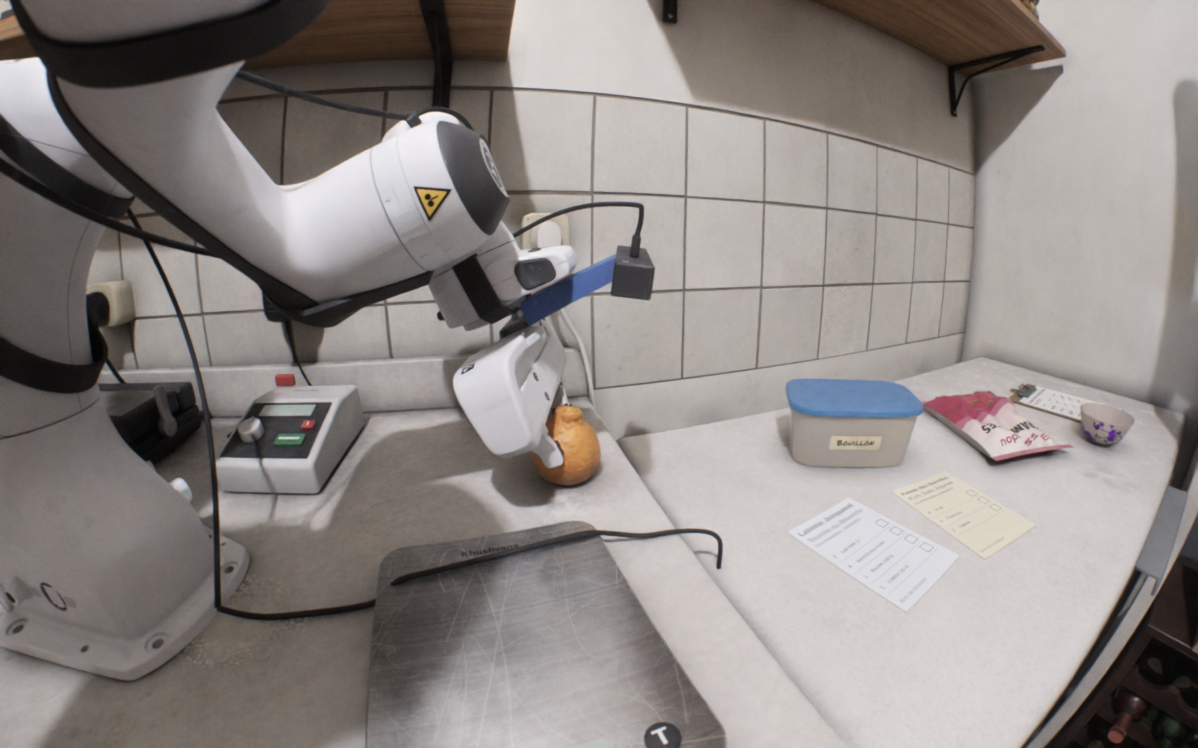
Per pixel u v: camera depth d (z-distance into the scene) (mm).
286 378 420
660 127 640
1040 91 777
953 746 148
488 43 465
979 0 572
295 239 196
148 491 159
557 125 581
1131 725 322
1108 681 387
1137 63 537
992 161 946
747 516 426
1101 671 387
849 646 246
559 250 347
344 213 208
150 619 117
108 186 136
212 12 62
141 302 361
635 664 186
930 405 657
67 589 84
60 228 113
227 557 199
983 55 785
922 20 701
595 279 360
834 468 516
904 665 219
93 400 148
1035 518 349
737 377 769
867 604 286
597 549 285
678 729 145
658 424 721
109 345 338
